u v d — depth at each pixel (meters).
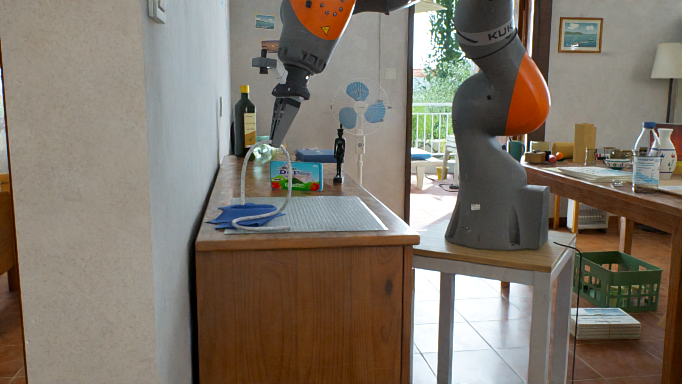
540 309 1.431
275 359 1.209
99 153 0.716
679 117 5.133
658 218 2.231
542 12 4.901
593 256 3.560
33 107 0.698
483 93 1.532
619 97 5.163
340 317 1.215
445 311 1.913
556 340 1.763
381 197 5.001
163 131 0.864
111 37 0.698
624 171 2.951
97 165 0.718
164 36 0.894
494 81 1.485
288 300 1.194
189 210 1.220
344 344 1.225
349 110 4.538
